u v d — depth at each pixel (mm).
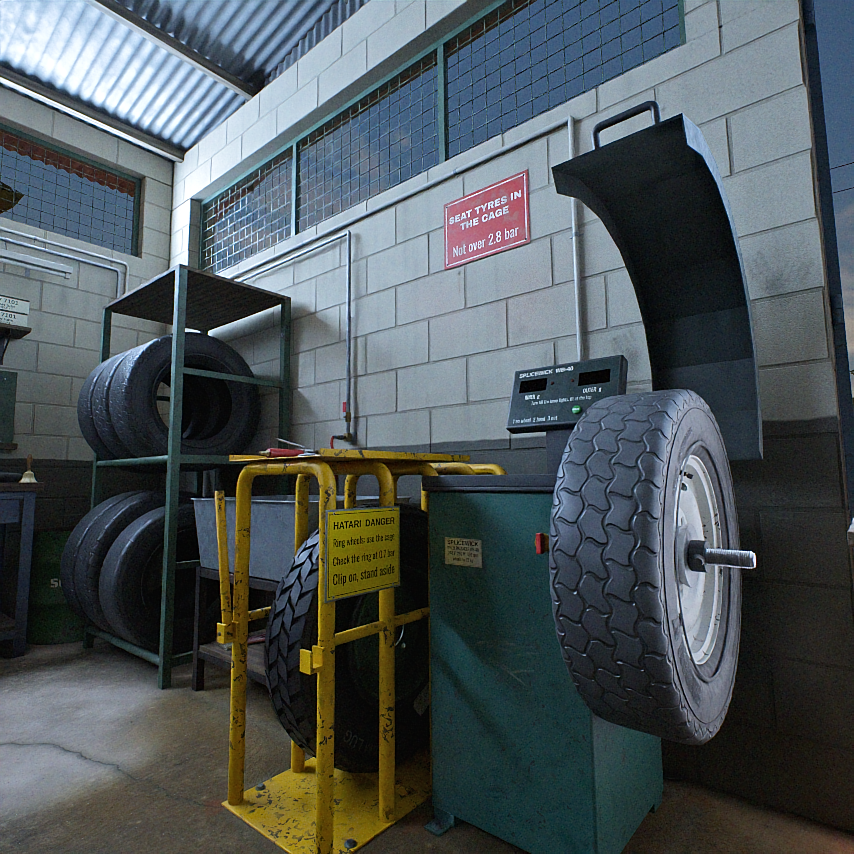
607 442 1024
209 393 3116
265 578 2038
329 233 2870
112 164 3886
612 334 1825
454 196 2326
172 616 2366
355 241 2728
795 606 1442
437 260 2362
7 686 2366
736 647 1278
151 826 1391
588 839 1146
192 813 1443
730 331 1500
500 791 1288
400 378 2451
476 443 2151
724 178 1640
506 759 1285
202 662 2315
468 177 2285
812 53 1754
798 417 1471
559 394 1692
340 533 1327
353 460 1595
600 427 1068
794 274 1502
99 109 3654
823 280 1457
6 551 3219
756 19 1614
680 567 1122
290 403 2977
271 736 1875
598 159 1162
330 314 2812
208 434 2989
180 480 3735
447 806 1382
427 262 2398
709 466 1269
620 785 1251
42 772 1657
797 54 1538
